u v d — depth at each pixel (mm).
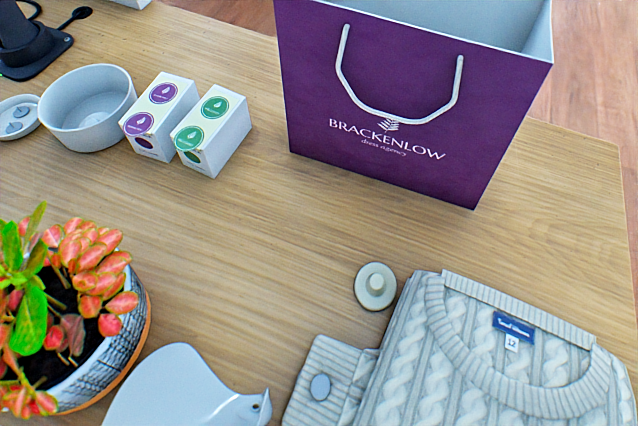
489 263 524
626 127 1792
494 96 416
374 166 567
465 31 521
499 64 387
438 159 513
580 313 493
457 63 395
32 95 616
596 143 660
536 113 1804
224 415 397
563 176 616
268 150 606
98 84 633
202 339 447
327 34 426
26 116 607
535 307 494
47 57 679
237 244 515
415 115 470
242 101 575
